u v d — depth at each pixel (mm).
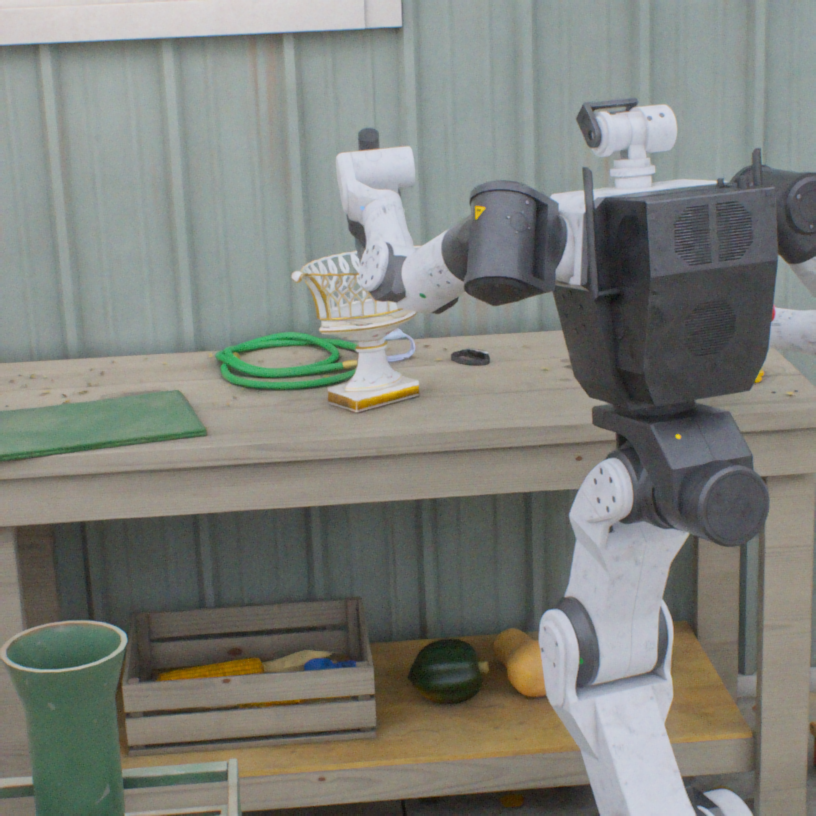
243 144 3565
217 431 3127
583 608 2844
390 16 3490
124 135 3538
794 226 2600
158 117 3534
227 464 3065
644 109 2588
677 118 3630
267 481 3098
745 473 2485
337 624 3720
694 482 2493
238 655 3719
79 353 3637
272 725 3408
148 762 3379
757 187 2465
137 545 3782
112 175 3558
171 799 3337
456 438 3090
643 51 3568
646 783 2835
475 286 2477
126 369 3529
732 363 2519
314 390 3344
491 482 3137
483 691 3614
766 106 3638
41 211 3565
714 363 2507
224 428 3142
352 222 2990
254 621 3701
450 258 2560
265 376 3428
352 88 3554
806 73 3631
